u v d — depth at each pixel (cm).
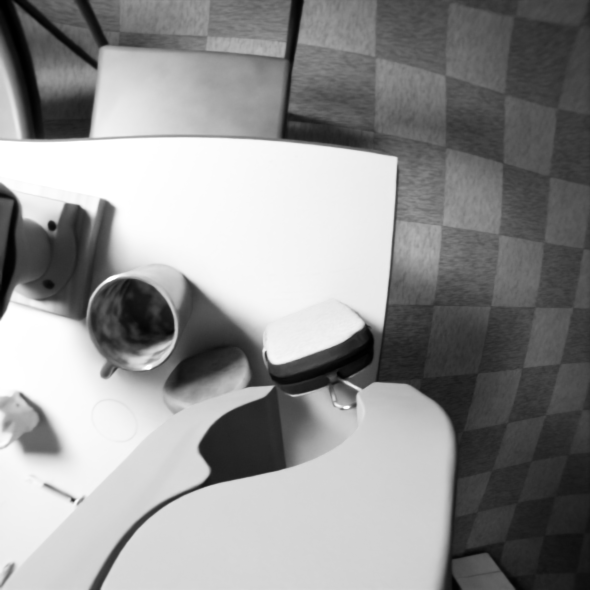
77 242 29.3
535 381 140.2
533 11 105.4
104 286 23.6
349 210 35.0
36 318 31.7
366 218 35.4
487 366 132.2
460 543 156.5
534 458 152.3
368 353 26.7
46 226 26.4
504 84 109.3
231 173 32.4
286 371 26.0
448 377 129.4
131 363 25.7
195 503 5.1
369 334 27.2
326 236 35.1
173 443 7.3
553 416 148.2
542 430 148.7
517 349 133.7
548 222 124.3
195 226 32.9
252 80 54.7
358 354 26.1
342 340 26.0
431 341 124.6
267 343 29.5
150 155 30.8
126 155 30.3
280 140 32.7
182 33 89.7
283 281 35.4
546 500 161.8
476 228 118.8
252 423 10.5
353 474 5.7
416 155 109.8
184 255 33.3
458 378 130.5
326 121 103.2
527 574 172.3
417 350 124.3
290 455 39.7
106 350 25.0
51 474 35.4
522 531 163.9
